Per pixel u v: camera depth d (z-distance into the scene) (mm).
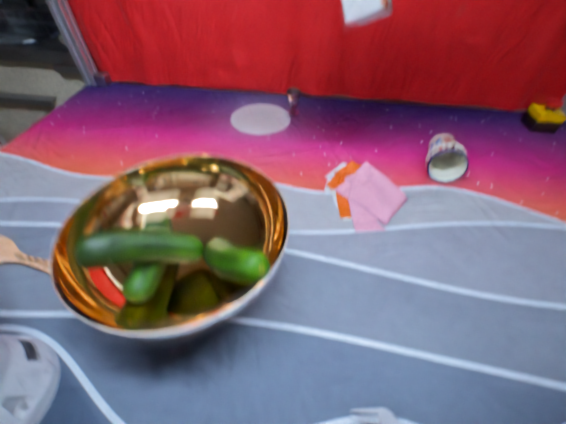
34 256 533
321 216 610
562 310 476
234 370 409
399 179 694
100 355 419
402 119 885
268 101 952
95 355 419
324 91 971
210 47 916
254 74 967
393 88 944
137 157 739
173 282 417
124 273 416
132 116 876
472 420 373
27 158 730
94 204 429
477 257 544
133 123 849
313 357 422
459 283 507
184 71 985
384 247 557
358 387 396
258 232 461
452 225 597
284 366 413
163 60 969
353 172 682
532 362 421
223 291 402
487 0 751
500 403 386
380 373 408
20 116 1310
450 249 556
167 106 920
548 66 835
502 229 592
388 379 403
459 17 784
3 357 337
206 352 424
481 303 482
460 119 890
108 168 707
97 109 901
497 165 736
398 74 910
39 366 376
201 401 383
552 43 790
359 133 829
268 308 471
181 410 376
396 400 387
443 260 539
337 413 376
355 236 574
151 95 970
